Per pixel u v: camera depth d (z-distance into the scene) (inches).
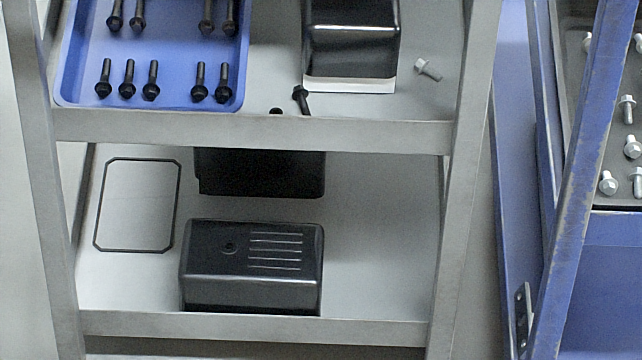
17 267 78.92
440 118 59.06
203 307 65.62
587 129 49.57
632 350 66.61
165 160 73.31
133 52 60.93
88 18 62.02
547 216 55.58
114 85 59.65
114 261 69.17
